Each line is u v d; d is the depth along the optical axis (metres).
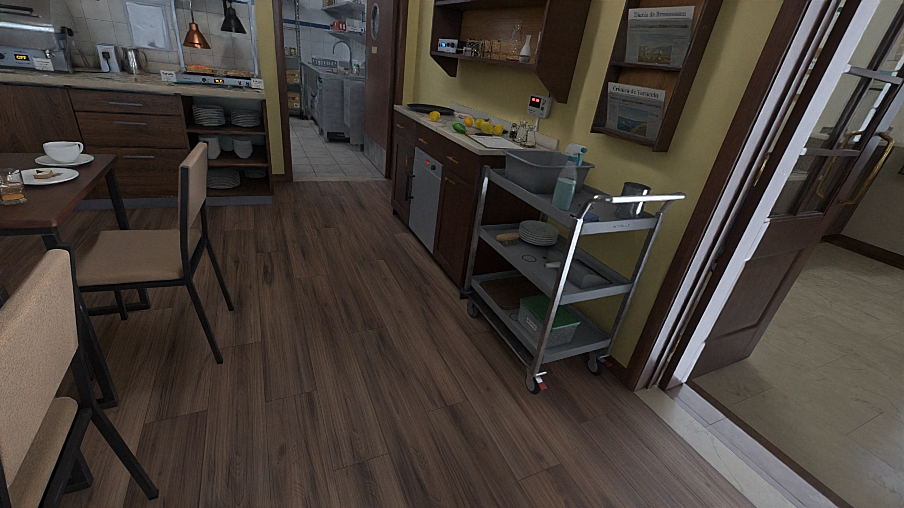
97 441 1.309
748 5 1.272
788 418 1.803
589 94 1.900
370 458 1.374
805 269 3.461
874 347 2.445
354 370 1.733
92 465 1.239
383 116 4.145
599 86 1.842
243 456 1.324
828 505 1.434
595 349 1.776
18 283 1.976
